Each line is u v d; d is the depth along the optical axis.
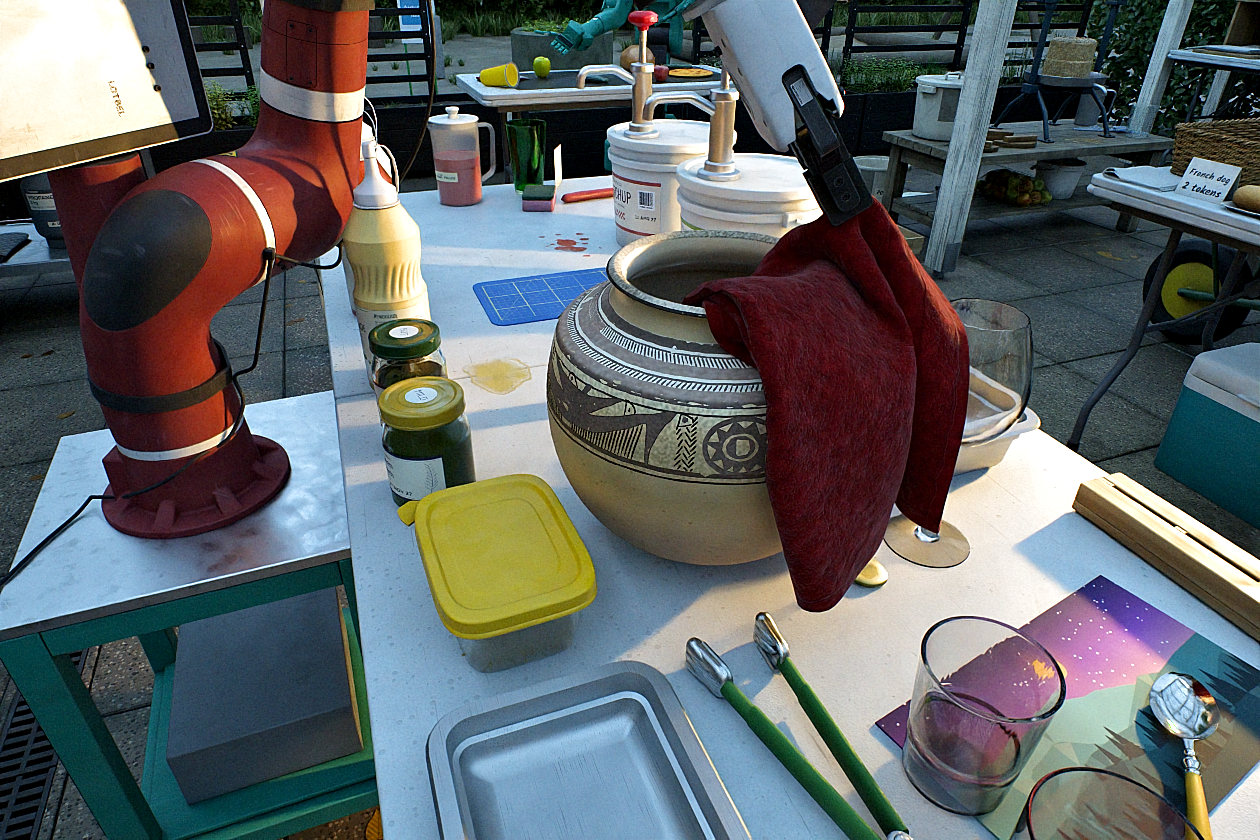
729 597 0.645
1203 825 0.460
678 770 0.483
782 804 0.488
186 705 1.045
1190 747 0.509
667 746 0.497
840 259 0.559
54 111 0.683
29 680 0.783
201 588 0.809
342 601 1.663
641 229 1.351
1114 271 3.457
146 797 1.049
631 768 0.508
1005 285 3.294
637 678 0.526
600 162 4.696
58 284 3.233
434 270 1.300
